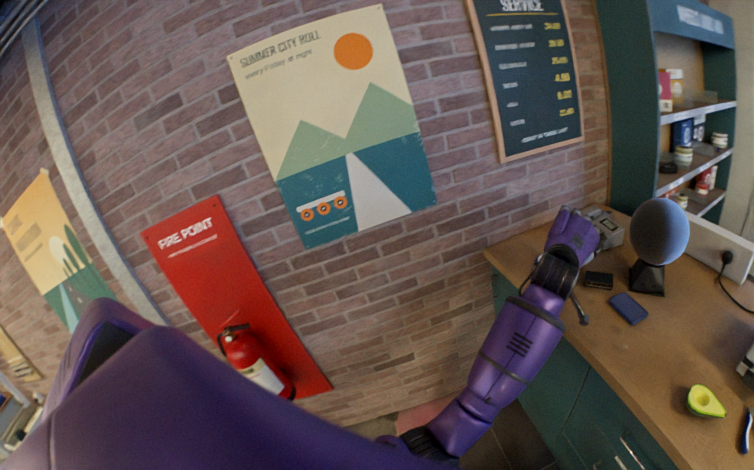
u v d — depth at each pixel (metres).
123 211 0.764
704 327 0.414
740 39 0.601
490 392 0.437
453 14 0.712
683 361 0.389
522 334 0.436
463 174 0.951
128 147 0.685
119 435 0.062
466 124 0.877
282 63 0.698
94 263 0.805
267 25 0.644
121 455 0.054
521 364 0.424
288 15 0.640
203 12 0.576
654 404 0.358
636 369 0.445
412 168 0.907
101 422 0.067
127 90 0.609
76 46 0.475
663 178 0.892
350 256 1.006
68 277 0.790
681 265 0.607
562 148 0.974
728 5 0.547
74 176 0.640
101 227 0.741
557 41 0.766
